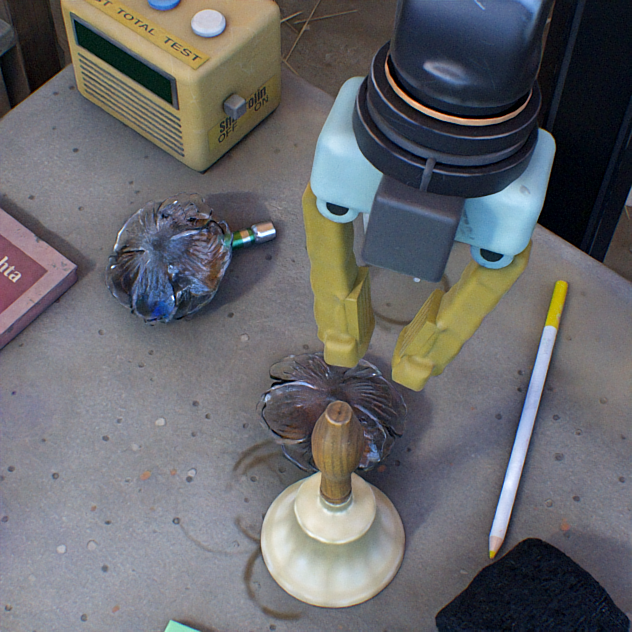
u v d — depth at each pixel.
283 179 0.849
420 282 0.804
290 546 0.681
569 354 0.776
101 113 0.880
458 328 0.527
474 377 0.766
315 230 0.509
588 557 0.702
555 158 1.220
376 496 0.708
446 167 0.437
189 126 0.802
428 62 0.417
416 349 0.543
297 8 2.119
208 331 0.782
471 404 0.756
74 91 0.892
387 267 0.462
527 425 0.739
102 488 0.722
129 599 0.686
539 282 0.806
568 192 1.252
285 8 2.119
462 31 0.406
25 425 0.744
